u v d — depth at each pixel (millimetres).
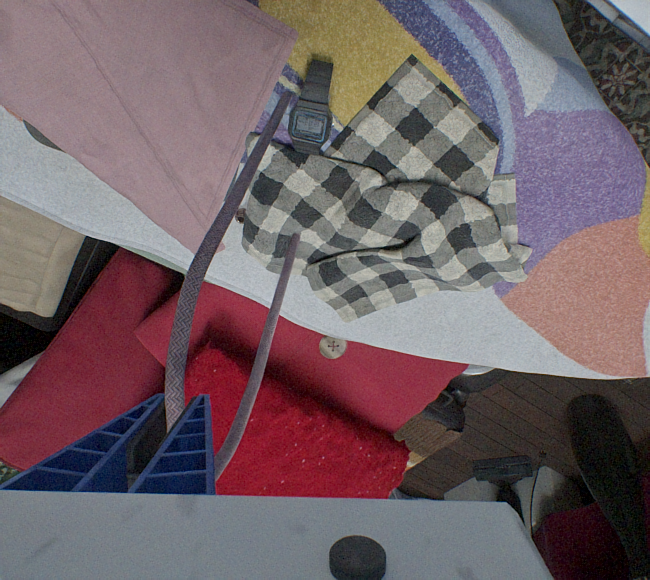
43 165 538
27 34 436
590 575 1756
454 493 2342
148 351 811
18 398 743
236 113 473
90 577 54
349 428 735
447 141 464
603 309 560
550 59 437
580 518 1893
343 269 537
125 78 466
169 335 744
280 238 532
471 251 491
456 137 460
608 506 1605
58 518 64
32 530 62
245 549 58
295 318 624
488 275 525
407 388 812
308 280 563
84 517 64
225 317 720
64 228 775
